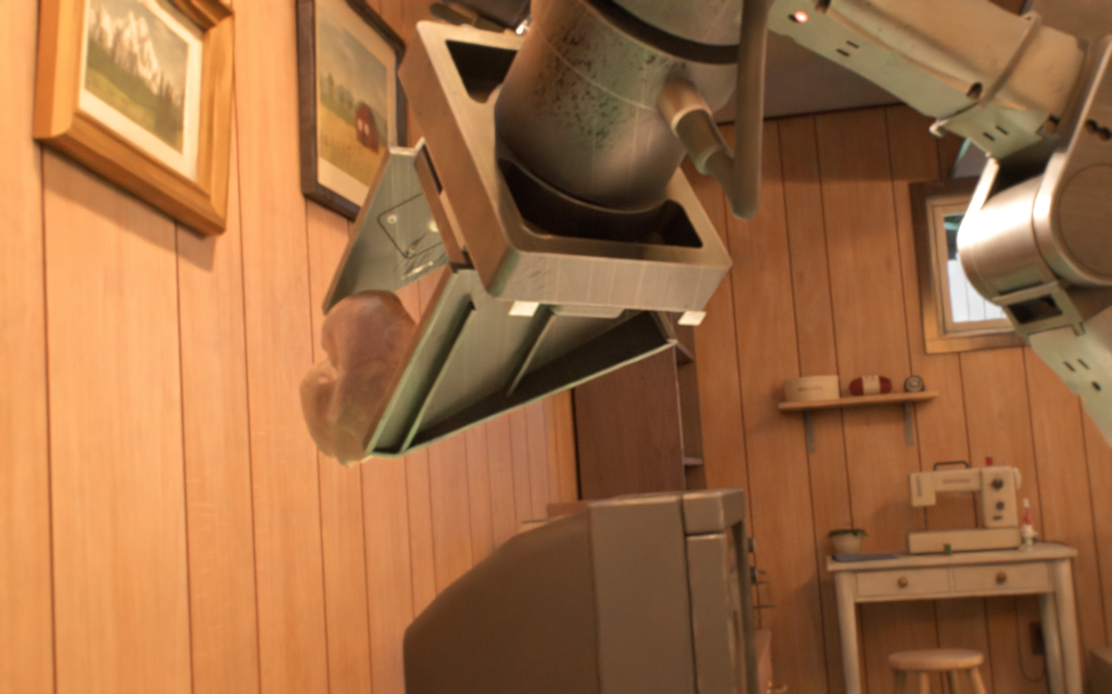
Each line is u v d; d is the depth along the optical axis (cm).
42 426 122.3
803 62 463.7
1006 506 466.9
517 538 181.9
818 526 512.5
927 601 502.8
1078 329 66.0
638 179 38.2
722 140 34.3
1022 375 504.8
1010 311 70.3
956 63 66.0
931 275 513.2
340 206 201.8
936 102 68.5
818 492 513.7
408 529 227.6
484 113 39.3
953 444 506.8
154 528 141.1
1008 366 506.0
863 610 506.5
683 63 35.2
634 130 36.8
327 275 199.2
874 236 519.6
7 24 122.4
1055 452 500.1
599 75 35.6
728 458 521.0
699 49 35.9
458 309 39.4
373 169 223.0
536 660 178.0
